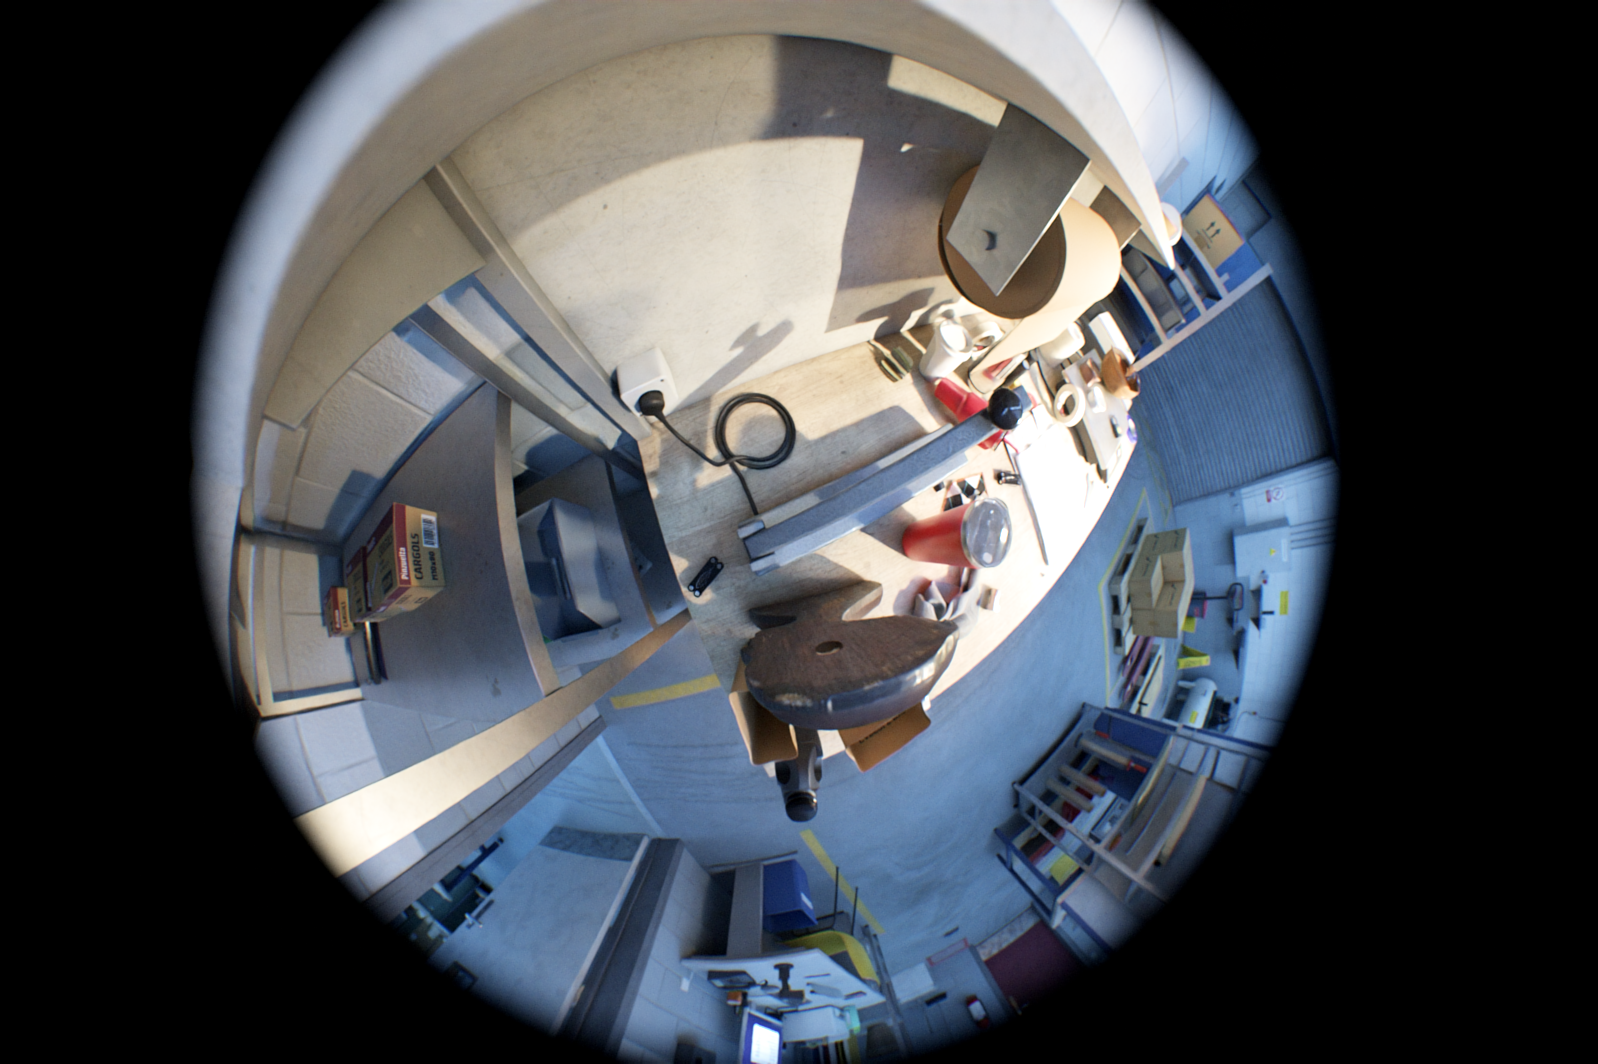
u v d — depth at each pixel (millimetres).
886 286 452
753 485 535
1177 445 1112
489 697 164
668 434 562
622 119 113
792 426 555
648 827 857
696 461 548
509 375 290
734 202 233
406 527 159
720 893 618
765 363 554
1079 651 1051
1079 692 938
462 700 155
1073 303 211
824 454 549
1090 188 189
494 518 221
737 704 293
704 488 534
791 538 364
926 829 791
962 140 176
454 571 202
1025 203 134
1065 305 209
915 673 140
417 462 240
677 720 1123
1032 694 1027
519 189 116
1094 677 944
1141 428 1555
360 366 103
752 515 521
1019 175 120
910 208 289
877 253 367
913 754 1018
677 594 833
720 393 584
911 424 564
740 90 121
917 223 319
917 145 191
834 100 140
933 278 462
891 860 716
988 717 1032
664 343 391
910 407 575
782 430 562
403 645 157
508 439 271
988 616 452
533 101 61
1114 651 963
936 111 143
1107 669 930
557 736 747
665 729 1104
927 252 386
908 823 835
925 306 555
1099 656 993
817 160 206
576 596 383
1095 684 919
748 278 344
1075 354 650
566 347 276
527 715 139
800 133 173
